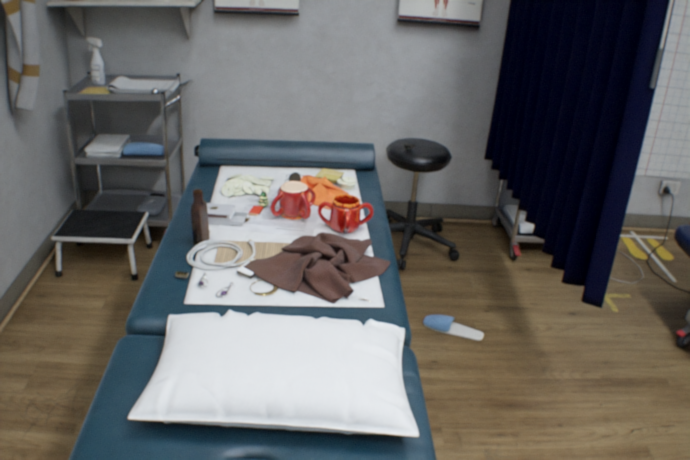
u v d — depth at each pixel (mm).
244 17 3164
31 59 2506
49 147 3060
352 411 1169
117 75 3218
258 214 2015
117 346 1420
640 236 3714
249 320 1351
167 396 1173
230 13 3108
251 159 2360
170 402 1165
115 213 3114
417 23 3198
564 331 2807
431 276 3169
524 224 3341
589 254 2237
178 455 1141
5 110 2550
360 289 1677
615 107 1982
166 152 3043
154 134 3450
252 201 2109
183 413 1161
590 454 2147
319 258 1771
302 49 3251
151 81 3130
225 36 3208
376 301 1633
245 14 3157
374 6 3153
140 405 1166
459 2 3107
